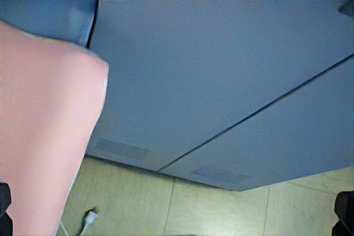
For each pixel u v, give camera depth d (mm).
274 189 1325
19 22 411
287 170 883
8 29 405
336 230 101
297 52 431
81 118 409
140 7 409
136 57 514
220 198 1269
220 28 416
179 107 651
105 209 1170
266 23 393
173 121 722
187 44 460
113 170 1203
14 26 409
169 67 523
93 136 931
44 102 395
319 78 475
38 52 406
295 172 886
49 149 385
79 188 1165
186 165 1024
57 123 393
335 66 446
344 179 1403
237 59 470
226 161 911
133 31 456
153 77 562
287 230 1302
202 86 558
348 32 381
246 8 377
